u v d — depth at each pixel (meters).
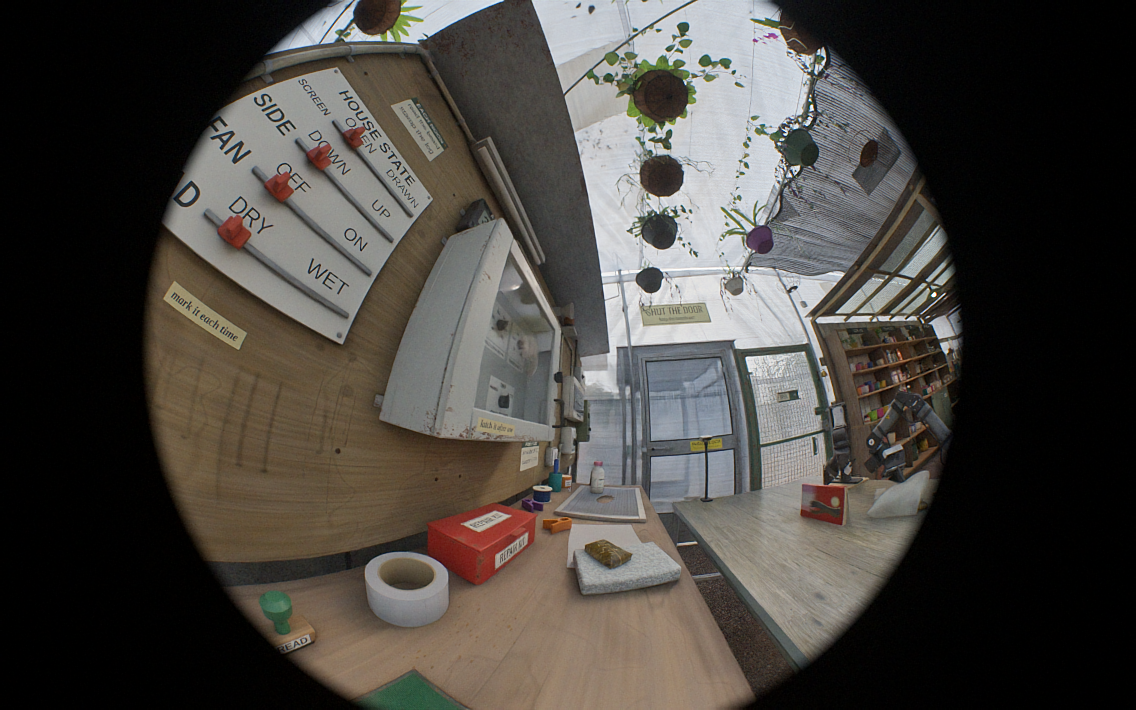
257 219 0.072
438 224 0.401
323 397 0.180
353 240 0.211
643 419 1.957
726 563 0.291
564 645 0.095
